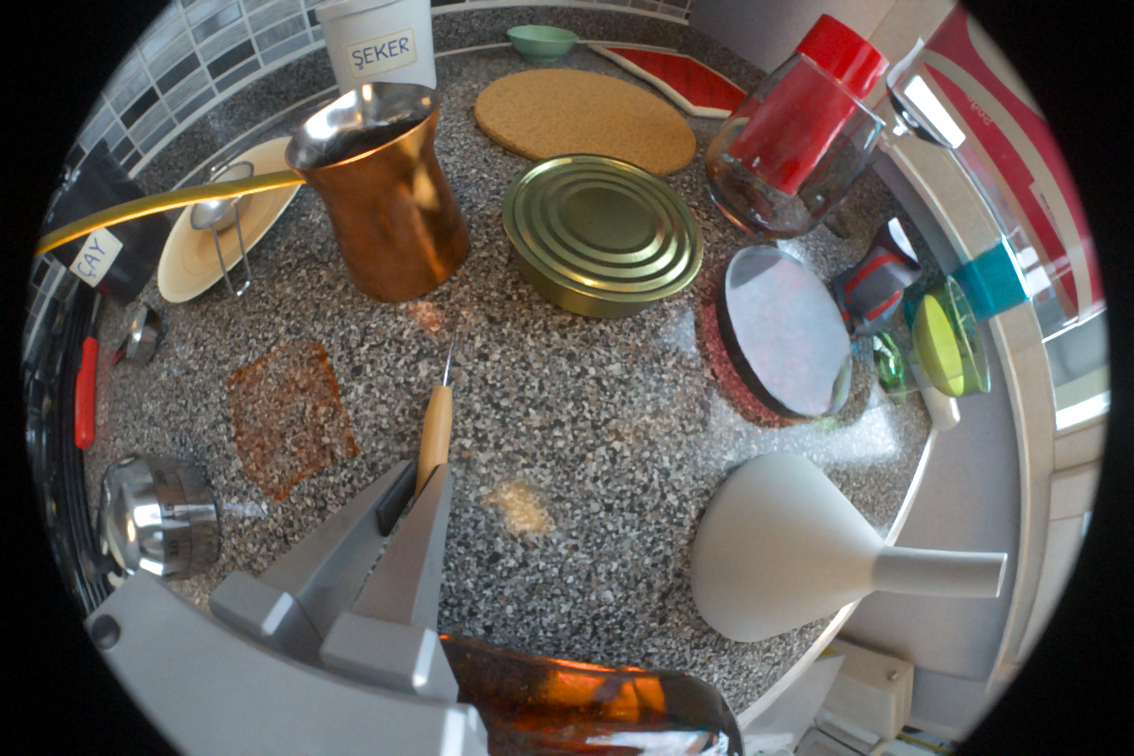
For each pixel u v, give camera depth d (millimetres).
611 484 125
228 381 106
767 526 101
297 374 116
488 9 187
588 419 131
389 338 128
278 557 90
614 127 187
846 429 153
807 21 148
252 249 128
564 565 112
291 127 164
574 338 141
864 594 63
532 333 138
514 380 131
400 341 128
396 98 83
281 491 100
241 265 124
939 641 186
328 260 134
